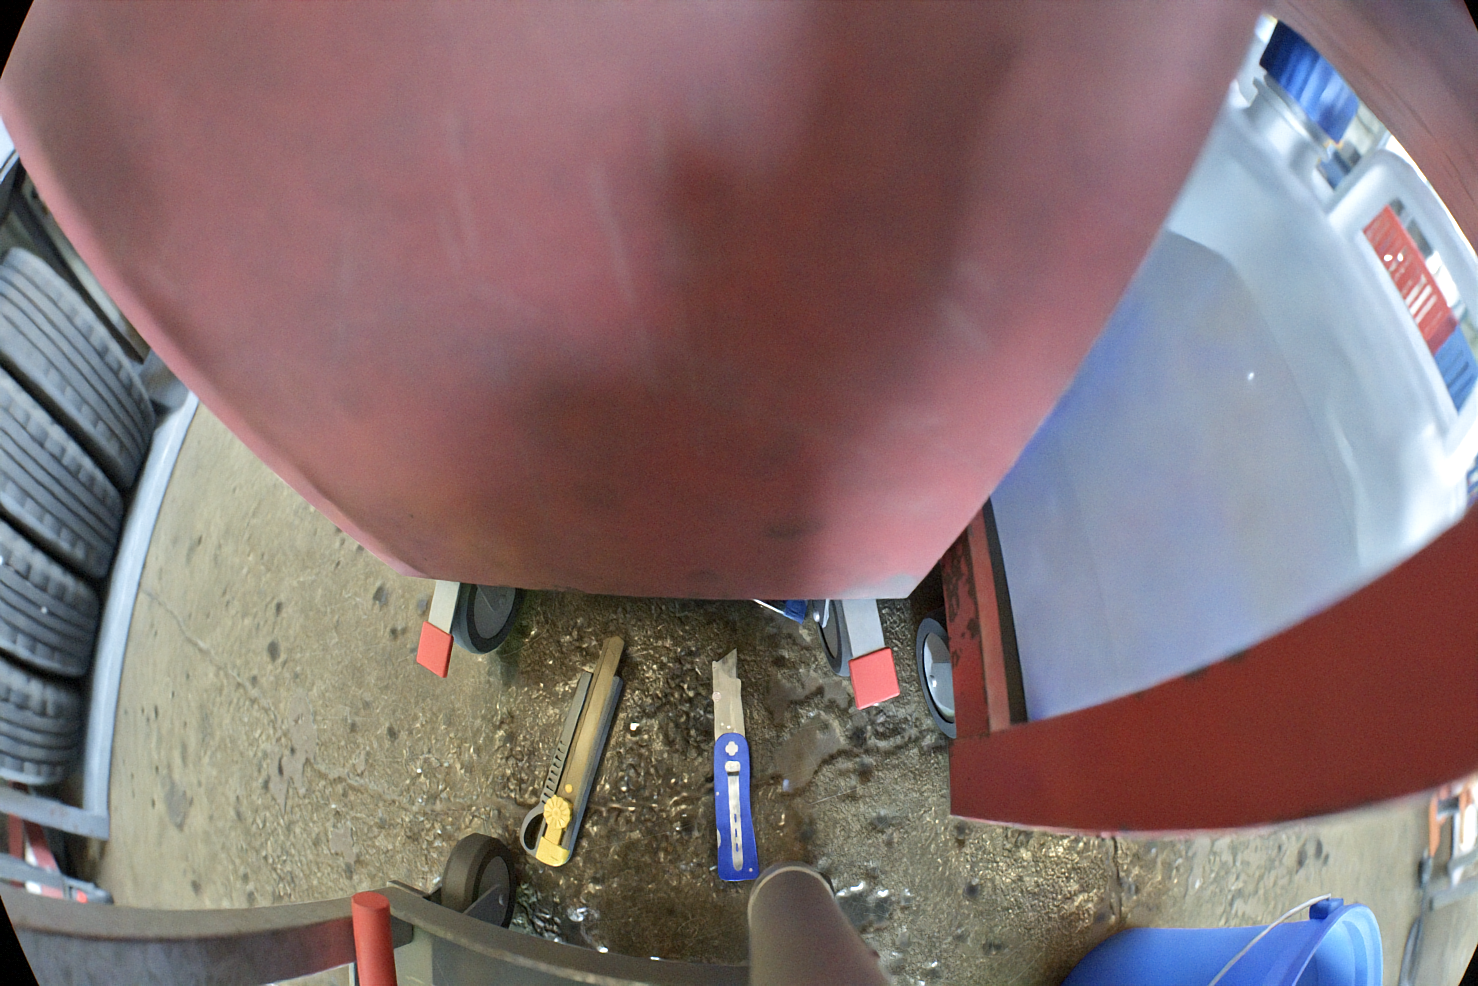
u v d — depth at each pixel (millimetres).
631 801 378
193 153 53
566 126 79
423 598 448
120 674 338
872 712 410
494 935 204
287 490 502
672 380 143
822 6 62
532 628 440
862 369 137
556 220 97
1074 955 295
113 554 398
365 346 122
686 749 398
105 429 320
